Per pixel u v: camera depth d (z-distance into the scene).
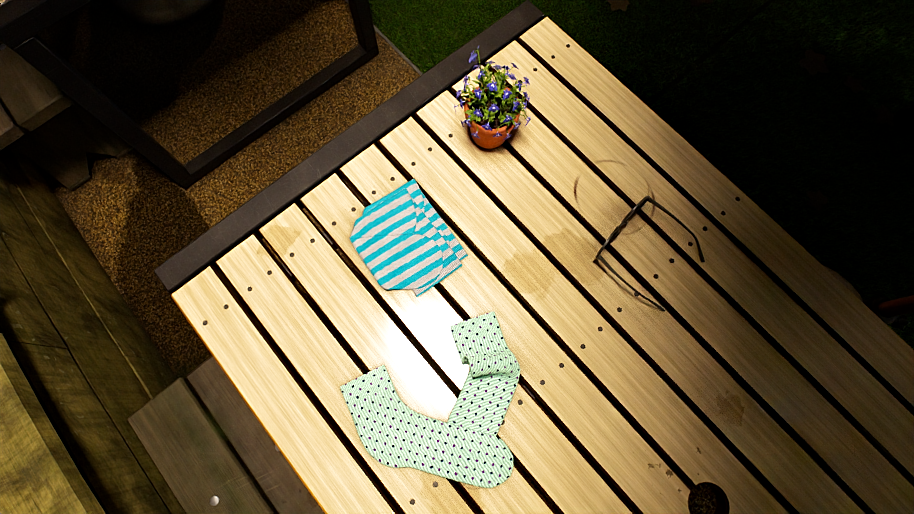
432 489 0.686
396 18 1.852
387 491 0.688
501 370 0.702
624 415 0.737
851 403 0.722
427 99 0.871
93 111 1.185
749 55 1.802
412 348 0.744
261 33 1.817
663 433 0.709
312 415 0.715
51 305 1.144
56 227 1.458
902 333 1.506
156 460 0.971
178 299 0.764
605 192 0.820
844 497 0.685
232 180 1.642
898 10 1.883
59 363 1.014
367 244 0.780
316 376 0.731
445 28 1.839
